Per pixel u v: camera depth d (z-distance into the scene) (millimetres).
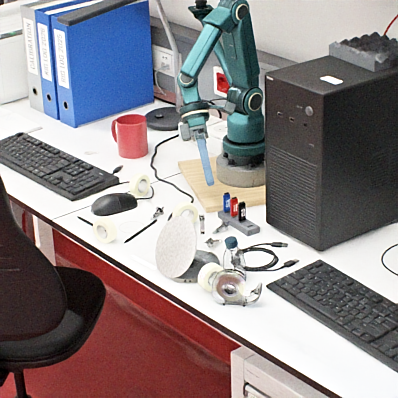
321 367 1891
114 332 3656
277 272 2207
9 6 3425
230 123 2531
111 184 2603
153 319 3726
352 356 1918
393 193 2343
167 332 3647
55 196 2575
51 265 2392
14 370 2561
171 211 2481
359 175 2252
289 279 2140
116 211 2474
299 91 2162
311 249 2292
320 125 2139
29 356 2523
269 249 2290
